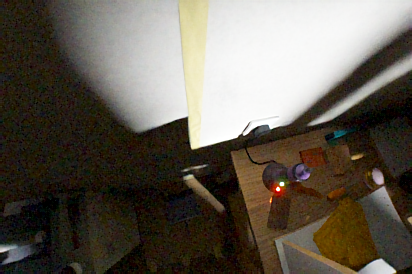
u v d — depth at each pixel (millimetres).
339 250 417
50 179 448
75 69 134
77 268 484
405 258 446
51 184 512
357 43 185
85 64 133
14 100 136
